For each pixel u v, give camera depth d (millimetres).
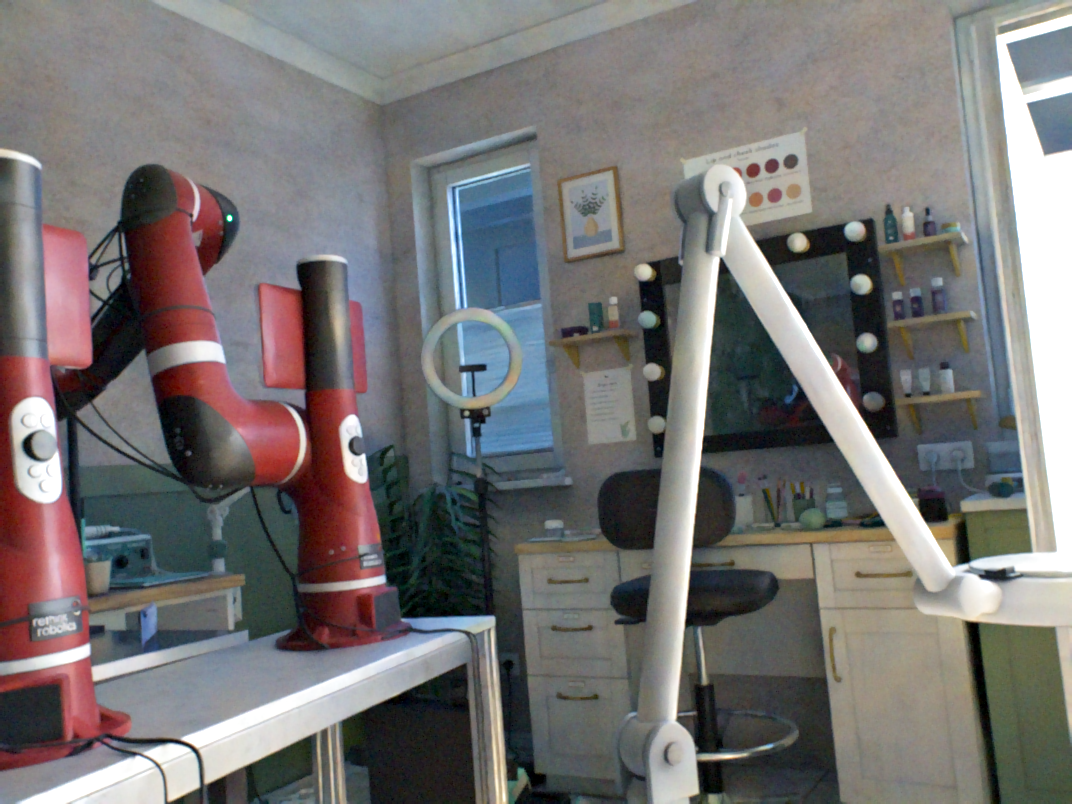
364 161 3971
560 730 3056
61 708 962
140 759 926
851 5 3153
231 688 1218
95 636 1761
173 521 2988
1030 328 1522
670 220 3441
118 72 3004
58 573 1002
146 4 3125
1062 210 2342
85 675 1016
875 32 3113
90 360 1163
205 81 3297
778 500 3127
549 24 3641
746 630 3197
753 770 3174
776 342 644
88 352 1160
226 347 3242
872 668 2598
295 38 3601
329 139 3802
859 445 656
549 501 3648
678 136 3436
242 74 3446
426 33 3659
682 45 3439
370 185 3987
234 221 1661
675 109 3445
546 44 3701
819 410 656
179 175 1548
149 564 2642
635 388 3487
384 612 1538
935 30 3024
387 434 3902
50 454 1017
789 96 3243
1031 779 2444
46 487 1009
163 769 954
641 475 2397
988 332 3020
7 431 997
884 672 2583
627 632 2967
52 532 1007
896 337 3050
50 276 1121
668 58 3464
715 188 603
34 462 1006
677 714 2733
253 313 3361
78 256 1161
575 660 3030
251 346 3336
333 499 1538
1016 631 2468
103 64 2962
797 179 3220
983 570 760
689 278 602
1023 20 1547
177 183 1525
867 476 664
